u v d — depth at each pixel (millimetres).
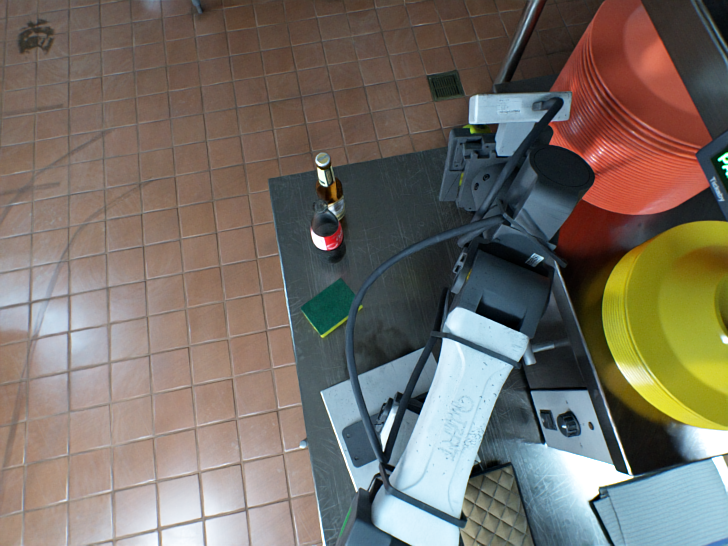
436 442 311
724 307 454
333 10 2191
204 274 1767
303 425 1594
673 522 693
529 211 333
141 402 1616
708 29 303
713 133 315
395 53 2112
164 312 1720
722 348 447
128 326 1701
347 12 2191
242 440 1577
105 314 1716
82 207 1855
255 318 1713
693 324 463
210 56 2101
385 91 2045
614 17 485
